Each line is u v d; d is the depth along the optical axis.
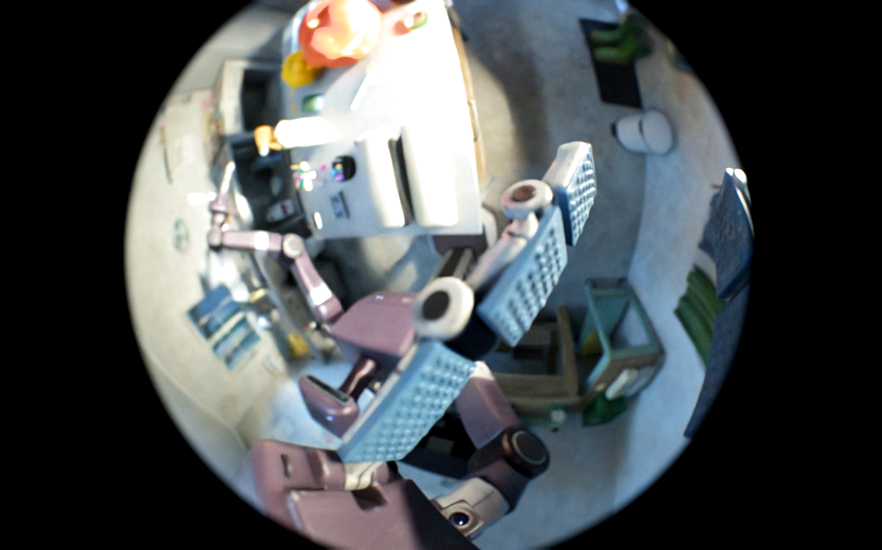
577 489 0.462
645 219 0.939
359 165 0.592
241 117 0.887
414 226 0.634
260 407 1.224
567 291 1.494
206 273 1.062
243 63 0.631
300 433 1.086
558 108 0.922
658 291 0.766
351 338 0.498
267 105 1.292
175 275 0.708
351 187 0.642
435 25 0.306
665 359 0.544
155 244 0.491
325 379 1.736
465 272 1.149
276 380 1.628
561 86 0.833
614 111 0.757
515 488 0.104
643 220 0.968
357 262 2.149
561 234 0.051
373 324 0.536
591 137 0.925
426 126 0.413
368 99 0.474
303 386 0.331
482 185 0.917
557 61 0.742
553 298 1.571
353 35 0.261
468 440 1.099
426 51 0.359
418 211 0.526
